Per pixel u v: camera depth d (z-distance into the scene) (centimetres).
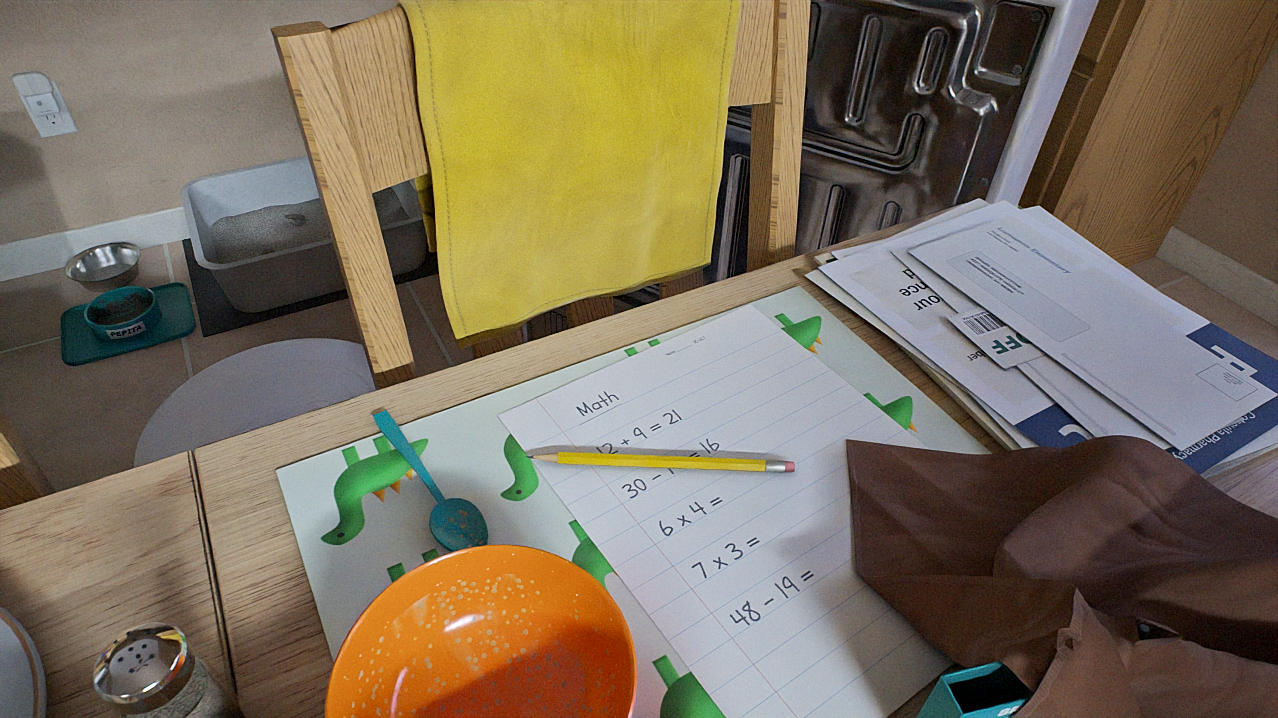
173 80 175.0
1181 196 188.2
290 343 108.8
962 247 65.6
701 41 58.4
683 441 51.1
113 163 179.3
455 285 60.0
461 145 53.6
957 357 56.3
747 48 61.7
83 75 166.6
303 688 39.0
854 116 99.1
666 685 39.4
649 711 38.4
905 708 39.1
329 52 46.7
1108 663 31.7
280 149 195.0
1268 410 53.2
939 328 58.6
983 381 54.5
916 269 63.7
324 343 109.0
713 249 122.0
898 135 96.8
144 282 183.1
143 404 155.1
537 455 49.2
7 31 156.2
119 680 30.5
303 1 177.8
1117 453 47.1
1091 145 155.8
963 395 53.9
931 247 65.5
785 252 71.8
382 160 52.4
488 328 63.8
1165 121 163.8
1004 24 85.9
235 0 171.5
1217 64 160.0
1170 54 149.8
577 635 39.1
